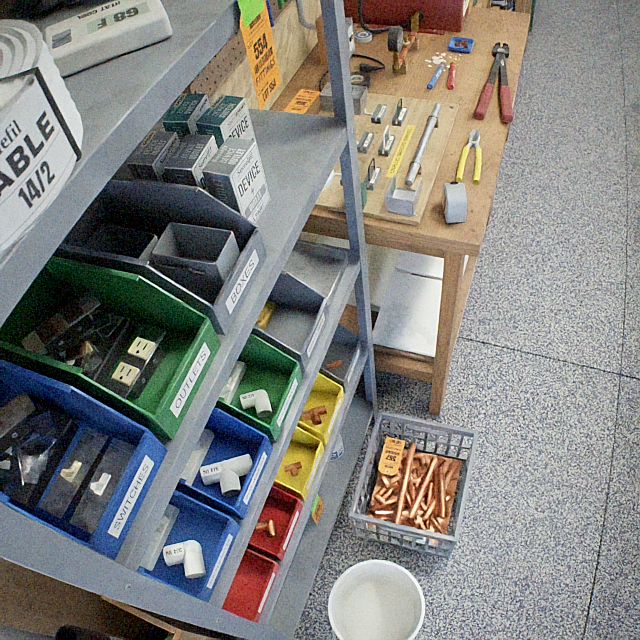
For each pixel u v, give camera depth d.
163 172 0.765
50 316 0.708
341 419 1.380
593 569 1.517
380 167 1.214
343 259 1.184
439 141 1.268
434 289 1.898
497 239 2.269
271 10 1.265
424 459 1.696
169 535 0.897
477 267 2.199
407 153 1.255
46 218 0.354
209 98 1.167
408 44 1.463
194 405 0.646
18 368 0.562
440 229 1.128
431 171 1.212
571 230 2.253
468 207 1.155
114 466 0.580
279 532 1.235
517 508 1.658
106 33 0.442
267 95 0.599
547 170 2.471
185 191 0.699
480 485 1.716
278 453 0.964
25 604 0.924
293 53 1.498
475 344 2.004
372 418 1.892
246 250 0.691
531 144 2.585
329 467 1.688
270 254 0.763
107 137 0.391
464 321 2.065
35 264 0.355
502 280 2.149
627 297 2.035
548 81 2.879
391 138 1.267
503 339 2.002
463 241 1.104
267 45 0.568
